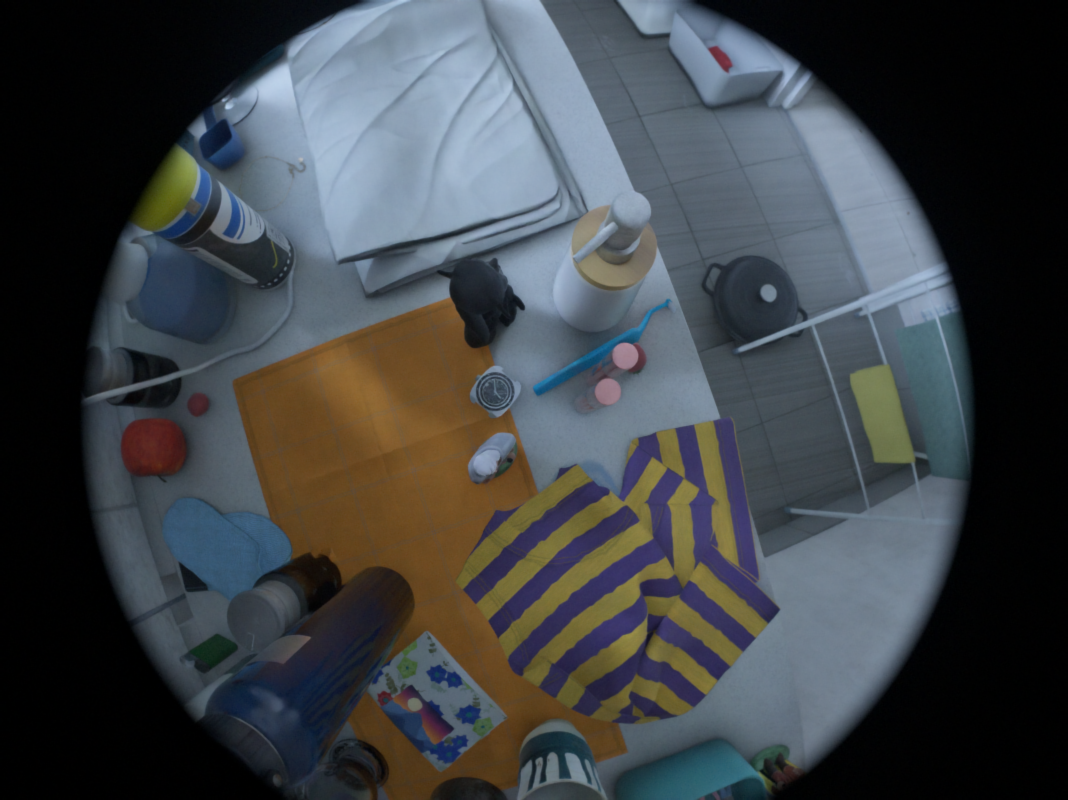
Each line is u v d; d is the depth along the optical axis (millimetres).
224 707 165
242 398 389
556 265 395
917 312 1093
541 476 388
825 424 1301
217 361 386
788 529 1239
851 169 1336
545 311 393
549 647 379
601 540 373
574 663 377
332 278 394
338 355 390
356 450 387
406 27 368
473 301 298
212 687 290
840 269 1321
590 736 378
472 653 381
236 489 387
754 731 379
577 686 360
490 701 379
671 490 383
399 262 369
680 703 367
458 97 383
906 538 892
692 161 1333
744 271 1219
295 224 396
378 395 389
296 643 226
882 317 1242
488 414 389
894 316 1189
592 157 399
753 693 380
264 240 337
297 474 387
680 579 375
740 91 1257
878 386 875
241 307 393
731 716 379
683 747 378
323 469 386
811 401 1304
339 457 387
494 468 273
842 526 1118
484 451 290
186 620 402
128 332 393
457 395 389
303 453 387
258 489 387
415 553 384
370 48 362
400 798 374
